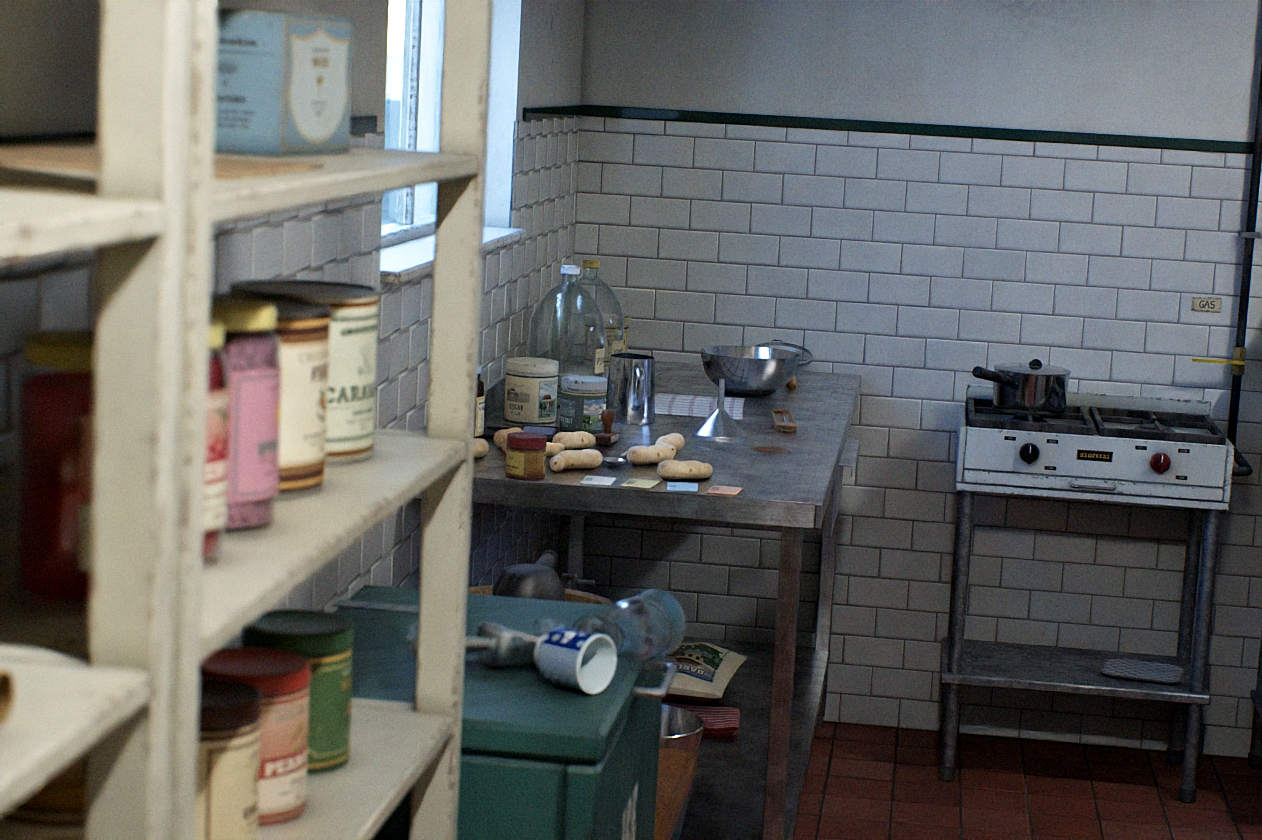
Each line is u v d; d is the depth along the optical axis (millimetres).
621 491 4145
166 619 1639
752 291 5950
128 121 1573
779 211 5914
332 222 3584
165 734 1656
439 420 2687
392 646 3174
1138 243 5811
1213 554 5465
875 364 5938
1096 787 5637
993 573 5973
